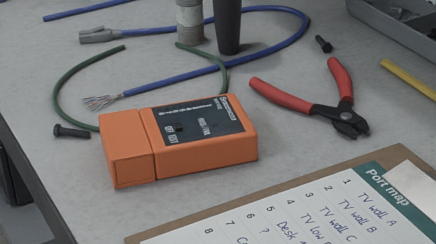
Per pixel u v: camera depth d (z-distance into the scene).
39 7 0.836
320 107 0.632
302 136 0.614
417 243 0.502
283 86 0.680
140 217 0.536
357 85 0.678
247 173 0.575
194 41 0.748
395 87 0.673
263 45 0.747
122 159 0.551
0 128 0.661
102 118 0.595
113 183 0.561
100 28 0.757
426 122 0.625
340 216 0.526
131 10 0.823
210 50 0.741
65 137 0.623
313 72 0.699
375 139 0.607
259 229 0.517
